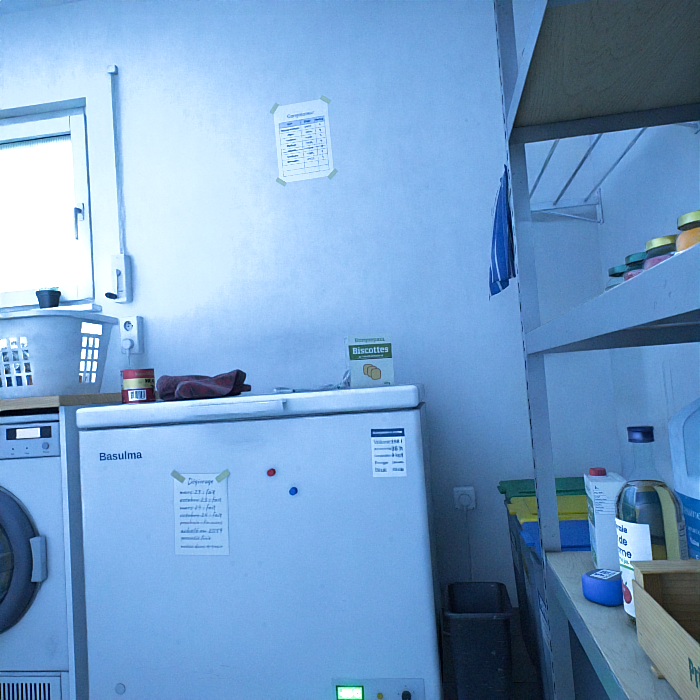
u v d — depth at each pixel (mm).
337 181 2186
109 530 1578
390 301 2134
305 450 1505
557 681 1122
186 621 1533
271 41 2253
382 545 1463
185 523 1545
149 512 1563
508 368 2058
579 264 2037
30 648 1676
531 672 1711
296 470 1506
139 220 2304
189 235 2269
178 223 2278
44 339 1772
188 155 2284
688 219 717
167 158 2298
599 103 1097
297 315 2187
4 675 1687
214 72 2283
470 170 2111
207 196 2264
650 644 669
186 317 2255
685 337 1113
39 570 1650
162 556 1552
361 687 1453
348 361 1877
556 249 2051
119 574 1568
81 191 2400
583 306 666
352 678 1458
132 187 2315
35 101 2400
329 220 2184
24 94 2409
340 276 2168
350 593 1470
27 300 2416
